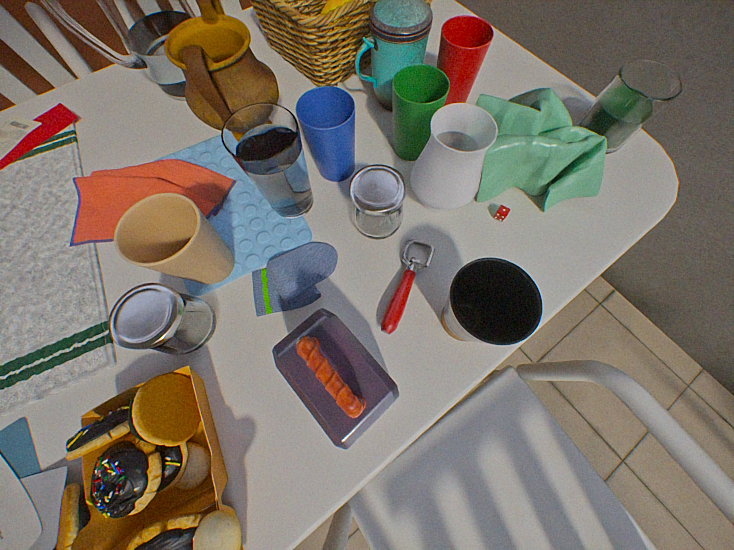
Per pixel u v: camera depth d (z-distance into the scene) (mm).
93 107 460
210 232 287
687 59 612
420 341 327
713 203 716
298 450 289
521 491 517
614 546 489
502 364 1005
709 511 855
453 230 378
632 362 1006
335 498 275
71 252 364
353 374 237
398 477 526
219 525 211
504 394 574
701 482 343
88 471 253
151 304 263
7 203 391
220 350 325
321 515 271
